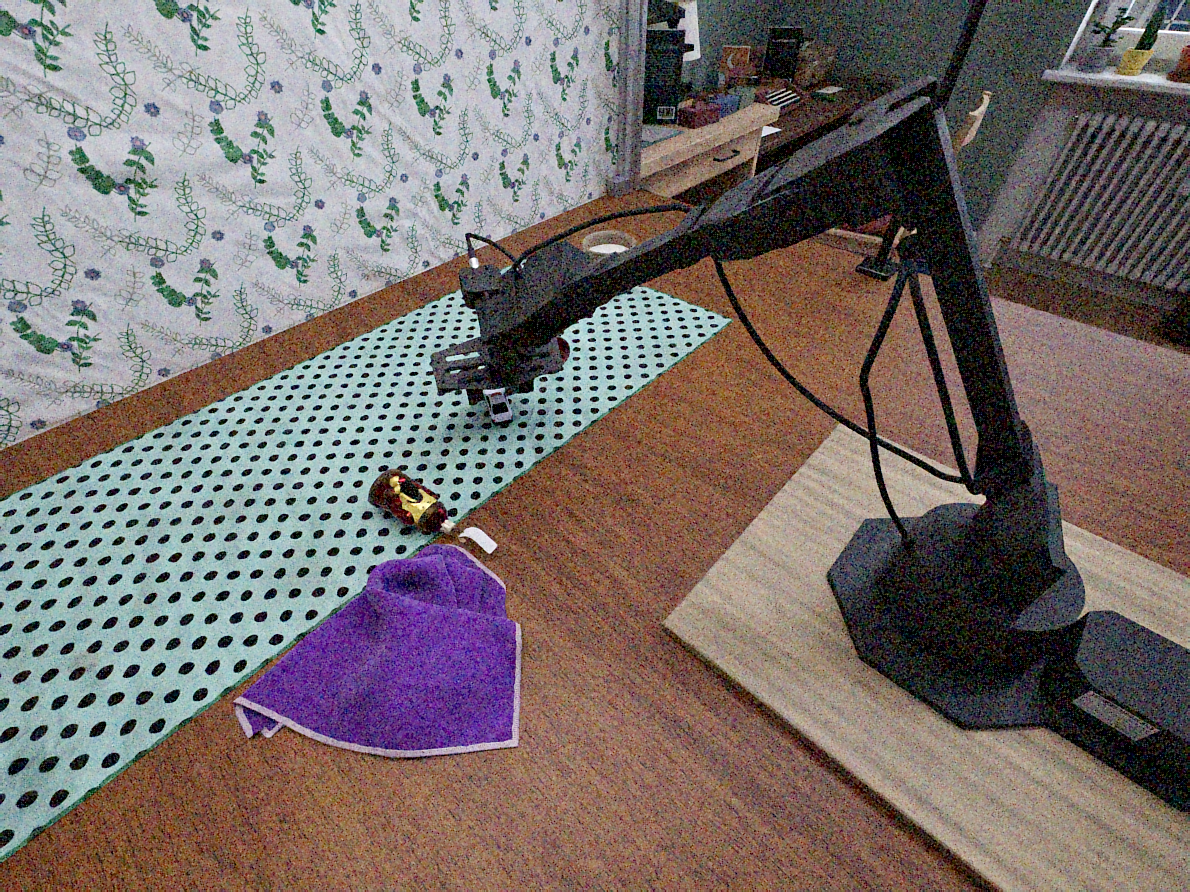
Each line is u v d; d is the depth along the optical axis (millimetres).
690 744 431
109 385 738
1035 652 416
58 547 576
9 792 414
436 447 676
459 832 392
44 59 562
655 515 595
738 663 462
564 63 1024
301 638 499
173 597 531
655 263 385
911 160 275
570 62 1033
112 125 621
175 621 513
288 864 380
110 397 746
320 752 431
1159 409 707
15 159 580
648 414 715
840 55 2709
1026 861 364
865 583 505
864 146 260
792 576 522
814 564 531
